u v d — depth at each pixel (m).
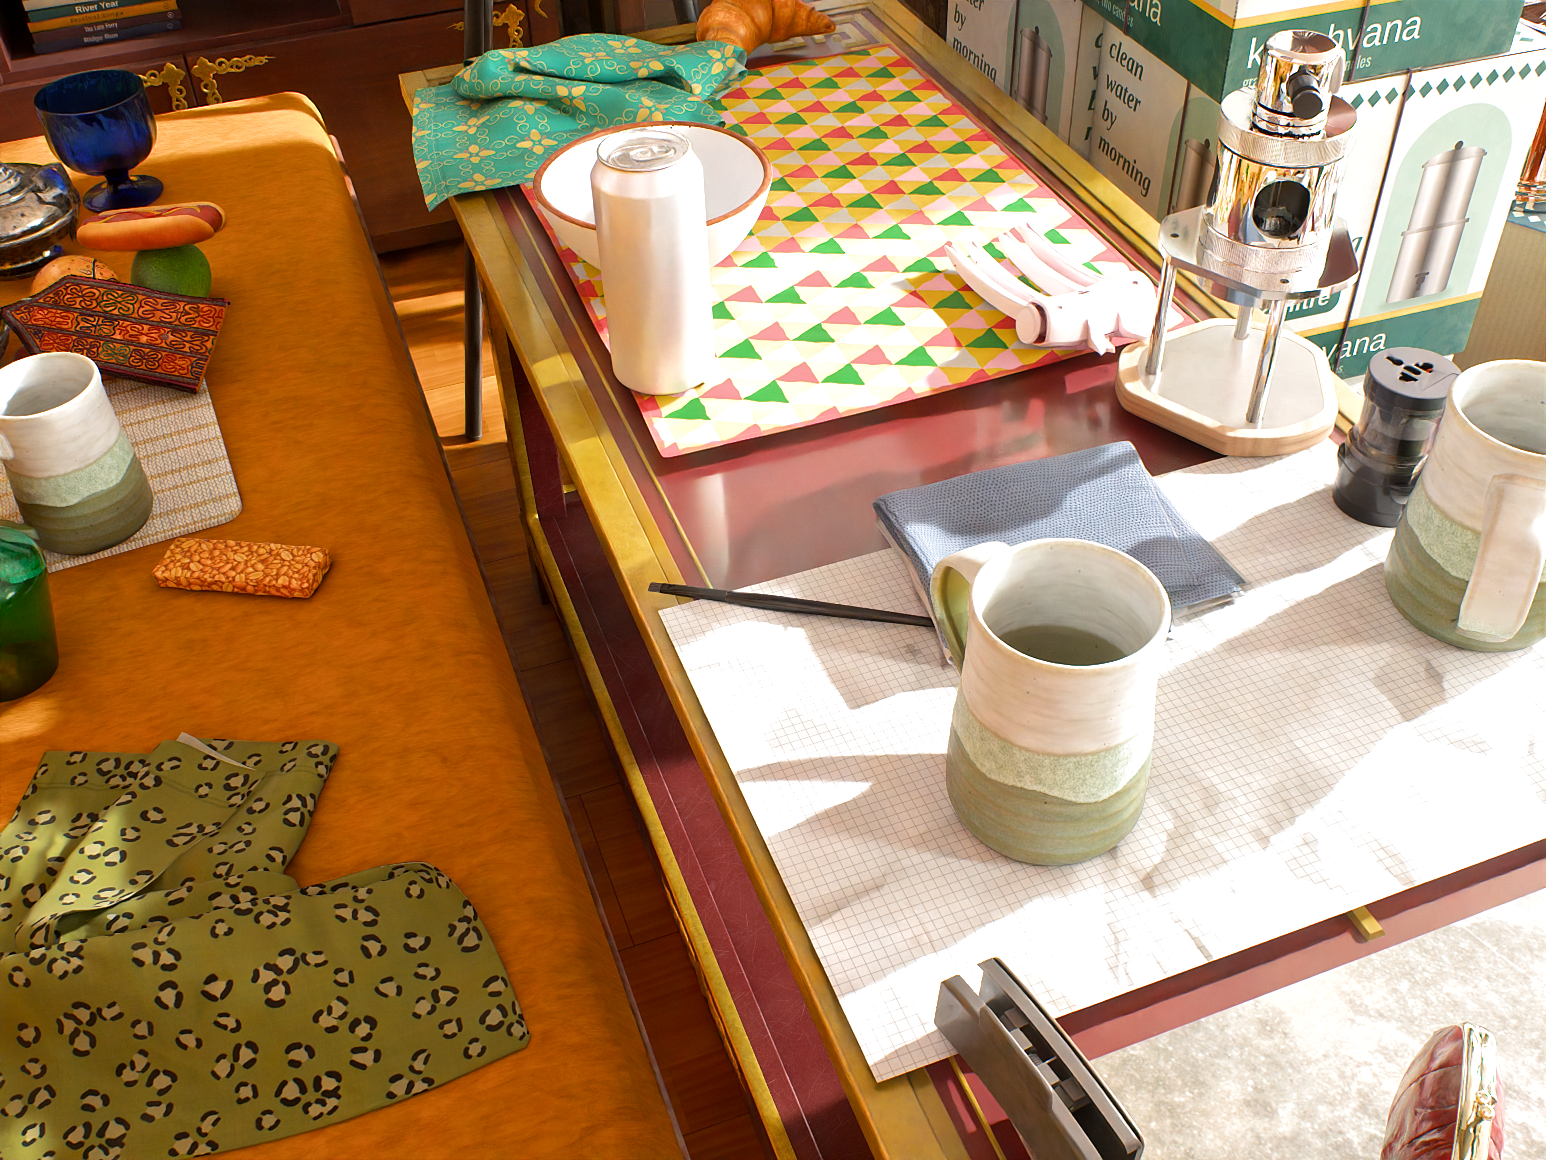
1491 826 0.683
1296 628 0.783
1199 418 0.897
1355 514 0.844
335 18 2.048
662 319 0.908
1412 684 0.751
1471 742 0.721
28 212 1.368
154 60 1.991
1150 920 0.652
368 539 1.115
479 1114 0.768
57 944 0.794
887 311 1.023
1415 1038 0.602
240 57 2.017
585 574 1.577
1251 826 0.688
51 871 0.874
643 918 1.394
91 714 0.987
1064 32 1.469
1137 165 1.444
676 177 0.858
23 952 0.805
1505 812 0.689
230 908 0.822
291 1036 0.788
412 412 1.259
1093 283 1.011
